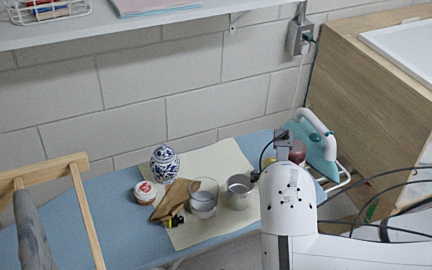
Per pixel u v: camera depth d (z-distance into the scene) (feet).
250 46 4.619
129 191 4.092
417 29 4.639
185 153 4.523
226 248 6.971
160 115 4.684
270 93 5.216
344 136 4.939
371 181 4.685
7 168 4.263
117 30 2.988
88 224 2.304
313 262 2.351
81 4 3.175
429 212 2.824
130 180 4.201
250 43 4.593
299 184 2.407
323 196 4.134
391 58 4.144
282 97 5.355
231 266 6.721
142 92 4.388
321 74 5.056
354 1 4.859
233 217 3.895
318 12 4.731
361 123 4.604
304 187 2.418
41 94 3.917
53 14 2.949
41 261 2.266
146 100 4.474
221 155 4.520
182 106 4.739
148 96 4.453
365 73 4.354
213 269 6.668
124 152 4.798
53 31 2.839
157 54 4.181
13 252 3.536
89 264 3.477
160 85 4.430
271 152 4.588
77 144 4.448
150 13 3.075
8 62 3.603
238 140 4.718
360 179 7.132
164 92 4.510
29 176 2.592
